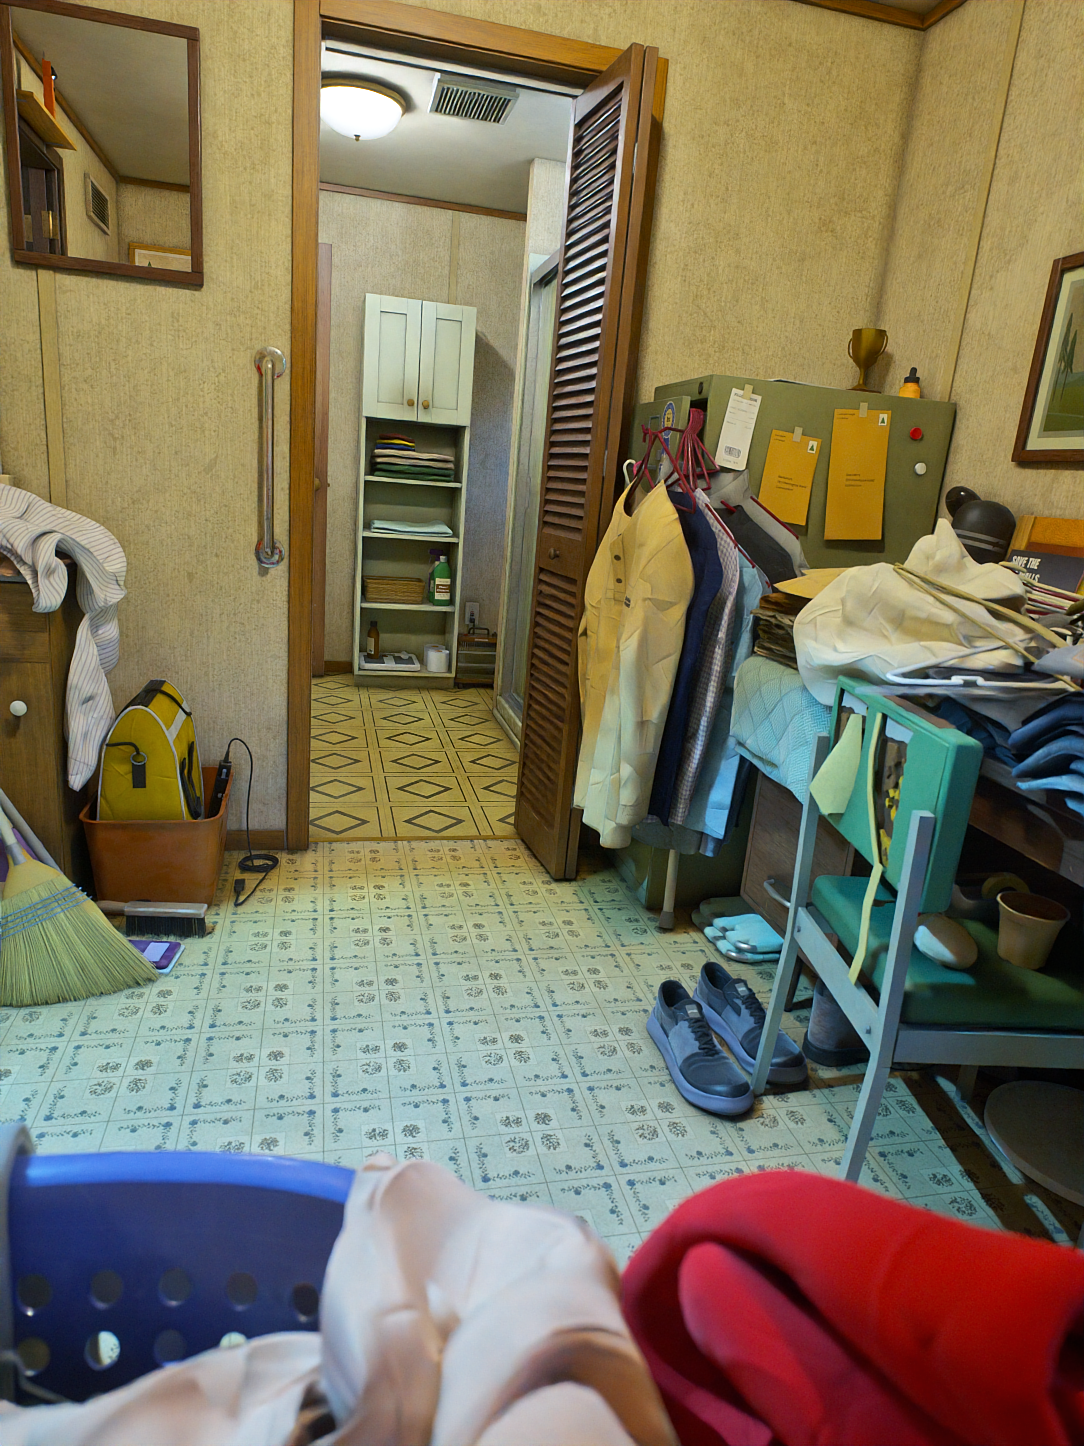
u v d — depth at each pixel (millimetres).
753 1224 378
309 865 2440
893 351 2418
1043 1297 263
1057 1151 1553
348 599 4634
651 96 1970
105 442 2149
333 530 4524
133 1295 537
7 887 1745
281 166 2076
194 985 1848
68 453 2138
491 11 2086
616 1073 1684
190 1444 349
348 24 2030
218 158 2044
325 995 1852
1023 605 1411
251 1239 535
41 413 2103
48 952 1755
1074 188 1842
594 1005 1897
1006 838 1246
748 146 2296
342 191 4107
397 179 3954
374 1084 1598
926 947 1272
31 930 1744
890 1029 1204
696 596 1870
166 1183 526
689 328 2388
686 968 2076
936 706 1430
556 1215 435
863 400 2102
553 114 3110
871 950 1313
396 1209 420
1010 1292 271
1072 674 1022
